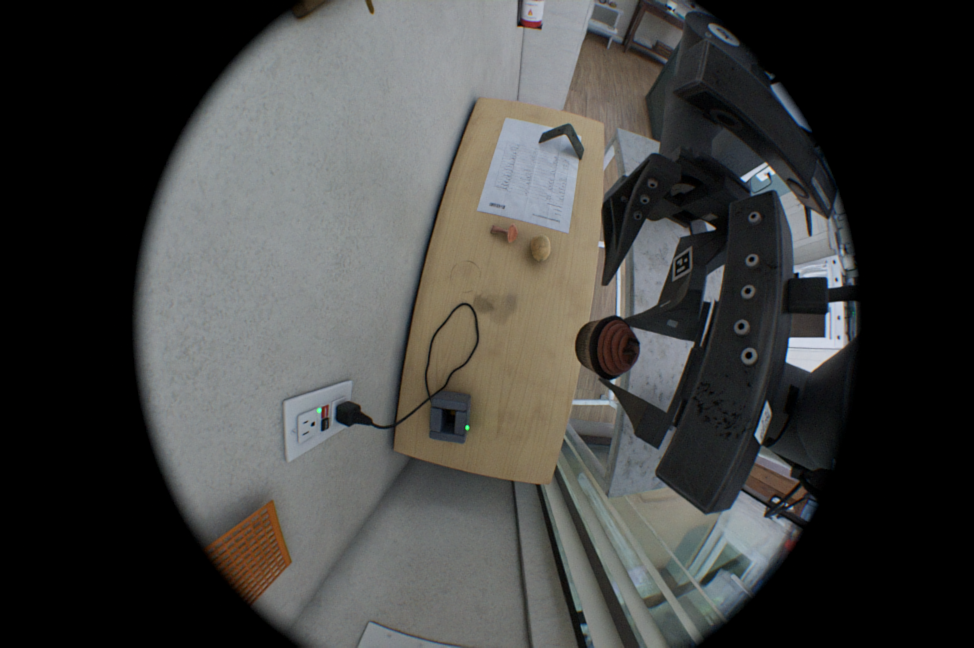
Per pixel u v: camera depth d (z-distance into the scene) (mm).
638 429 104
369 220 242
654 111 1259
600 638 117
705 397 54
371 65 134
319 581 152
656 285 420
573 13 534
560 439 421
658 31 997
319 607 115
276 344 141
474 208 438
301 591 110
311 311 181
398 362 427
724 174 83
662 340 415
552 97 1174
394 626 140
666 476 54
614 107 1354
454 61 283
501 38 463
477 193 440
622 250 157
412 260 401
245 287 103
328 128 131
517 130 445
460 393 416
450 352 428
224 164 57
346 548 241
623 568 260
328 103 116
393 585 211
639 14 811
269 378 135
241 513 80
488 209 437
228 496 72
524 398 424
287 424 151
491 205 437
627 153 432
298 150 112
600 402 1141
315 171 139
